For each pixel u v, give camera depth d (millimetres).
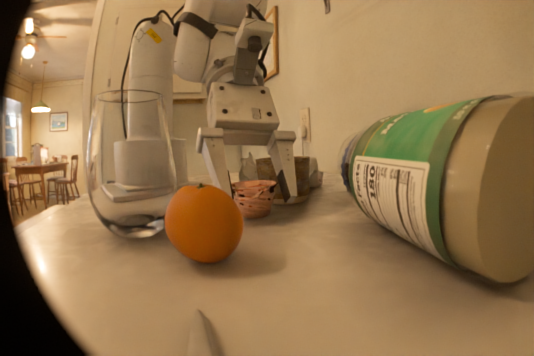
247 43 304
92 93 1356
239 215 168
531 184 95
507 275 93
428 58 496
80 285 97
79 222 208
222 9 353
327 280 139
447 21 444
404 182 135
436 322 88
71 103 3984
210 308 107
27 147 3280
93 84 1358
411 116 168
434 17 469
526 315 71
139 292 109
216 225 149
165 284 124
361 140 212
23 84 3015
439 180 107
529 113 96
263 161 337
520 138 94
